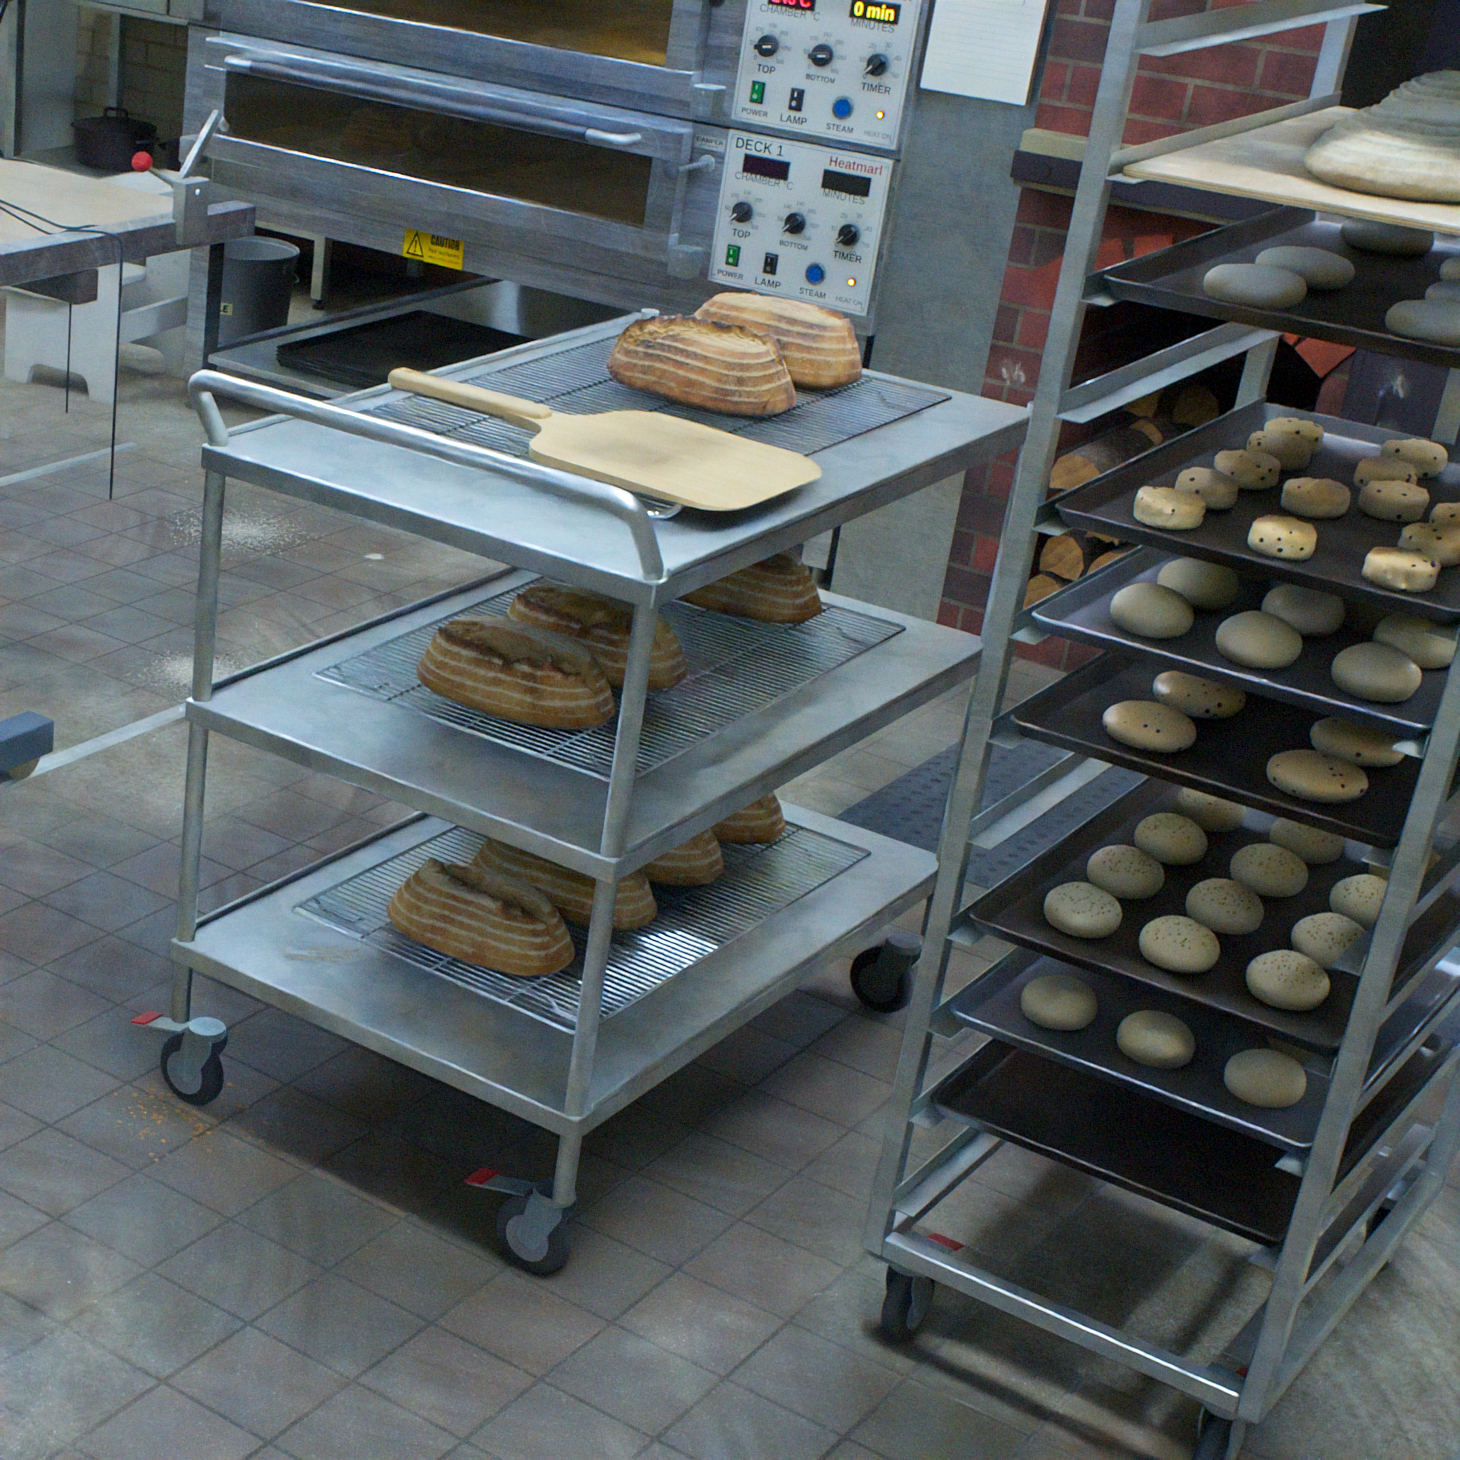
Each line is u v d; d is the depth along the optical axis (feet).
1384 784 8.766
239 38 19.446
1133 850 9.620
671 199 17.413
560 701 10.119
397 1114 11.347
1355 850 10.138
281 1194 10.714
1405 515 8.859
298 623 16.737
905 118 16.382
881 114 16.410
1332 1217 11.118
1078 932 9.234
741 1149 11.282
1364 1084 9.119
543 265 18.478
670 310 17.944
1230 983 9.038
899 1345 10.060
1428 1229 11.085
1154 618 8.725
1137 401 17.378
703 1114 11.526
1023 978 9.797
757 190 17.118
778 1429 9.536
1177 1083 9.151
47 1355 9.633
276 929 11.053
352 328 21.242
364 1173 10.901
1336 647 8.835
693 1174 11.072
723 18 16.955
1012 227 16.223
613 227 17.752
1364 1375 10.099
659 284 17.826
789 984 11.011
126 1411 9.369
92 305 20.668
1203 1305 10.452
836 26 16.447
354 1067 11.687
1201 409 17.163
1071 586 9.055
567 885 11.049
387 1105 11.410
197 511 18.646
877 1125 11.544
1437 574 8.393
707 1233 10.671
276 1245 10.379
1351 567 8.400
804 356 10.919
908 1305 9.920
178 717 15.189
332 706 10.473
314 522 18.603
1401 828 8.439
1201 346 9.296
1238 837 10.175
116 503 18.684
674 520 9.529
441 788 9.814
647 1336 9.998
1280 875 9.634
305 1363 9.696
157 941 12.651
